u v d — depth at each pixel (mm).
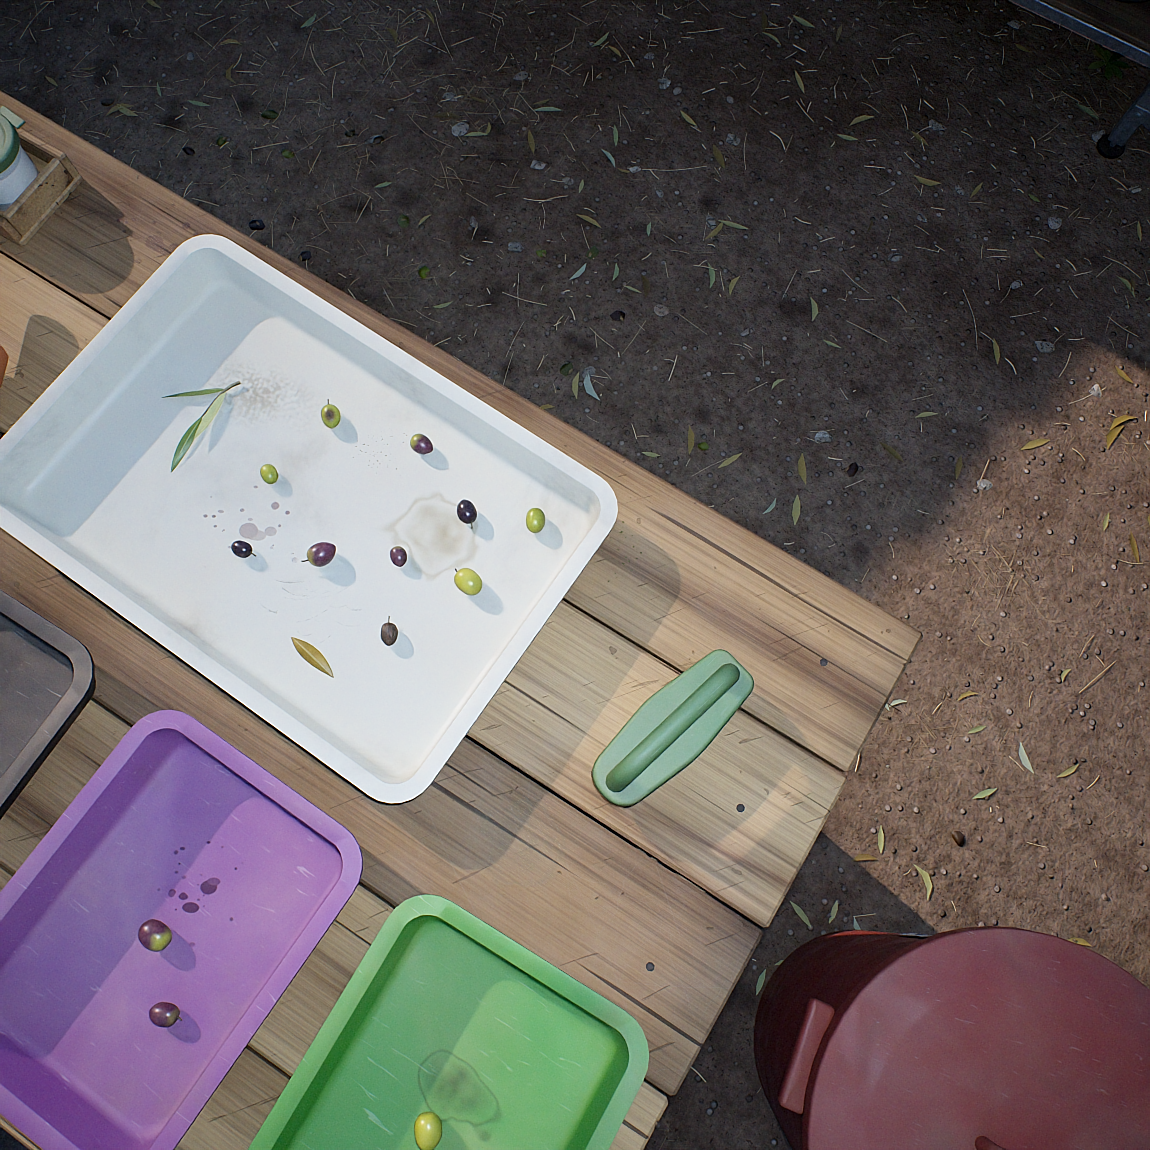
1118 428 1770
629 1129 680
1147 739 1617
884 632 779
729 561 794
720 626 779
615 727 757
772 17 2021
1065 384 1796
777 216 1890
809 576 792
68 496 800
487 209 1887
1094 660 1653
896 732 1616
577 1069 686
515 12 2020
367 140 1925
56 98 1948
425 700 757
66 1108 656
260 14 2011
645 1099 685
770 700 763
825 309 1835
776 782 746
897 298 1840
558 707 761
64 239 872
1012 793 1591
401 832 733
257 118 1940
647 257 1861
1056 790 1593
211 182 1898
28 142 860
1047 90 1977
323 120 1939
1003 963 997
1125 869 1561
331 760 703
